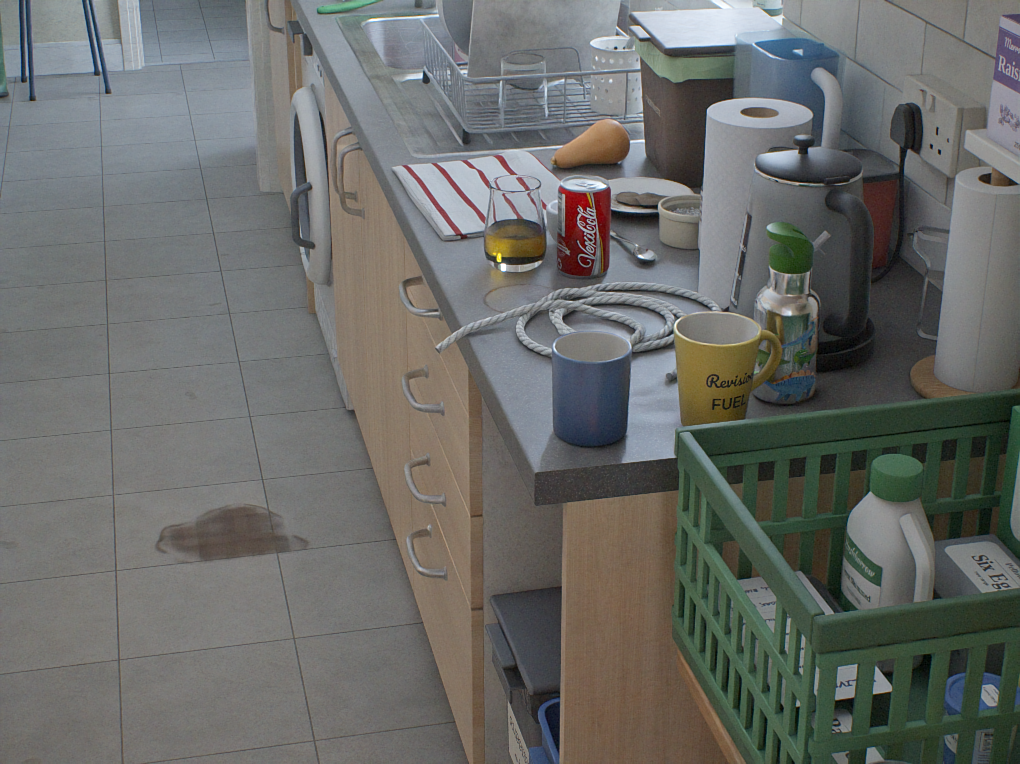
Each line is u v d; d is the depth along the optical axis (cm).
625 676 185.2
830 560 175.0
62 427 384.9
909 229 223.2
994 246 178.9
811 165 189.4
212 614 315.9
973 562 169.8
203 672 299.3
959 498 175.6
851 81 236.9
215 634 310.0
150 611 316.8
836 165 189.7
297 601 319.9
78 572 329.2
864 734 140.2
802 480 179.8
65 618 314.7
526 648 223.1
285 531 343.2
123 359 418.0
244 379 407.7
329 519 347.5
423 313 237.9
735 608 153.6
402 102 291.3
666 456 175.4
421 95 297.5
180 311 445.1
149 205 519.4
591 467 173.5
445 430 244.5
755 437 166.2
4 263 476.0
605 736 187.9
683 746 190.9
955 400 170.1
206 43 697.2
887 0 224.1
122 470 366.5
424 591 280.6
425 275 228.5
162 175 545.1
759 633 147.9
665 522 178.2
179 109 611.9
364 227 312.9
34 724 285.8
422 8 354.8
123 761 276.9
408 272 265.1
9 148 570.7
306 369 412.7
